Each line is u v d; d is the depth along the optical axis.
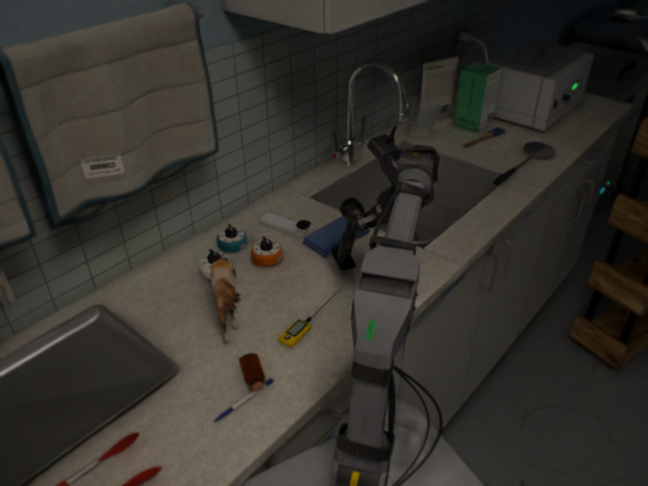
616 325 2.473
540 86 1.976
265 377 1.143
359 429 0.831
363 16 1.228
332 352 1.196
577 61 2.090
